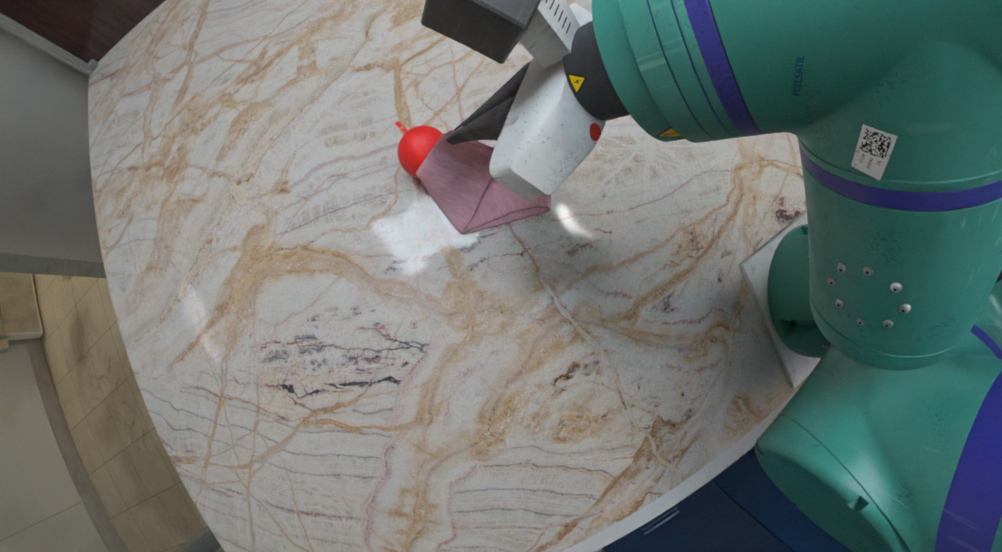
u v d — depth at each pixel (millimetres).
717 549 671
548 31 145
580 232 411
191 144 431
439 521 376
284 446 386
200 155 429
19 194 536
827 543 473
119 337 1203
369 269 409
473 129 265
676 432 385
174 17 464
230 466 382
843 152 86
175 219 419
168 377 395
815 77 73
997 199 50
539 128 168
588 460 383
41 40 328
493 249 410
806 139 105
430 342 400
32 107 431
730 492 829
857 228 96
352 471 383
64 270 867
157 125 437
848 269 111
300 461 384
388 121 427
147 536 1090
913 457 110
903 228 78
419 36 441
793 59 74
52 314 1215
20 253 650
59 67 426
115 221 421
